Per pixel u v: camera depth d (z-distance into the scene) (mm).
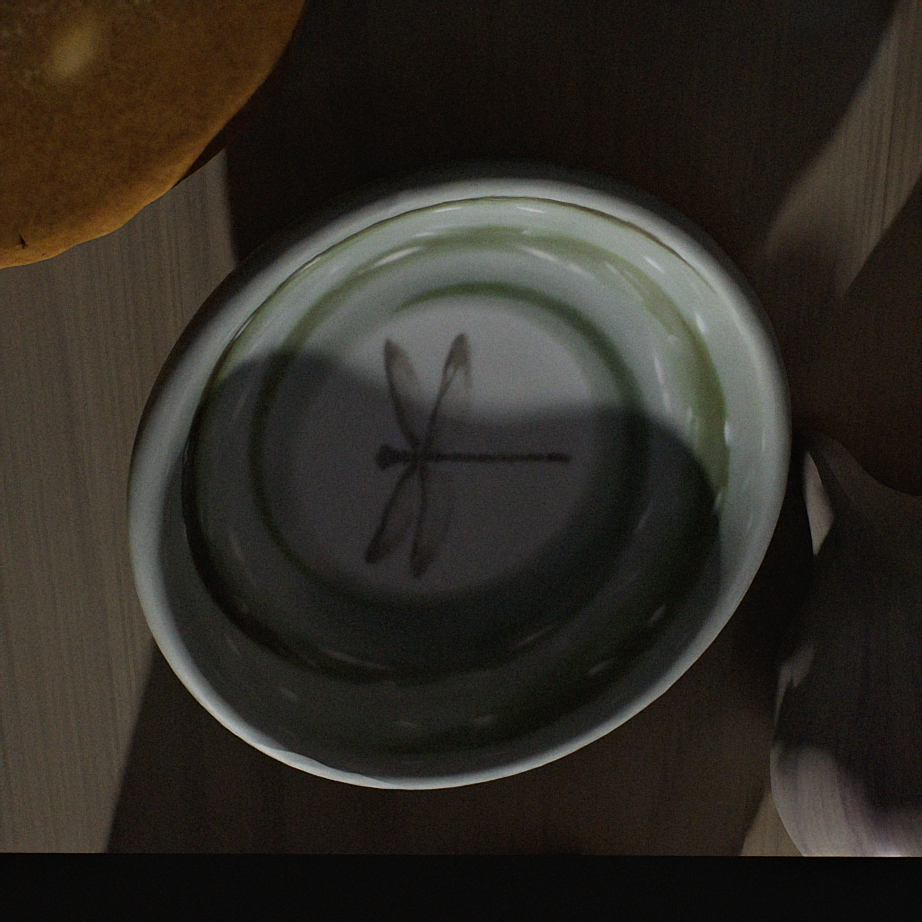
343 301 258
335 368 263
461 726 284
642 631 287
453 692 286
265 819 302
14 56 226
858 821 277
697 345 272
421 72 258
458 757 281
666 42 267
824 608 290
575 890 87
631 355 275
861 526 290
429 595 283
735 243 284
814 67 275
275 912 85
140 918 84
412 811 310
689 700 318
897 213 290
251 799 300
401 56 256
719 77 271
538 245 261
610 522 286
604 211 249
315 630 278
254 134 255
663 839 329
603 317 271
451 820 314
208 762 294
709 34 268
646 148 273
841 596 288
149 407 243
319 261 248
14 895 86
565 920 84
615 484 284
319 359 261
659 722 318
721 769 326
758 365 267
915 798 273
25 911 85
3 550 269
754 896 86
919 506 289
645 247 258
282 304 252
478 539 282
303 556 274
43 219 236
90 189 235
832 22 273
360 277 256
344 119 257
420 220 251
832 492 293
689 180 277
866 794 276
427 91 259
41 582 273
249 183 257
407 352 265
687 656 284
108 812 293
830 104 279
